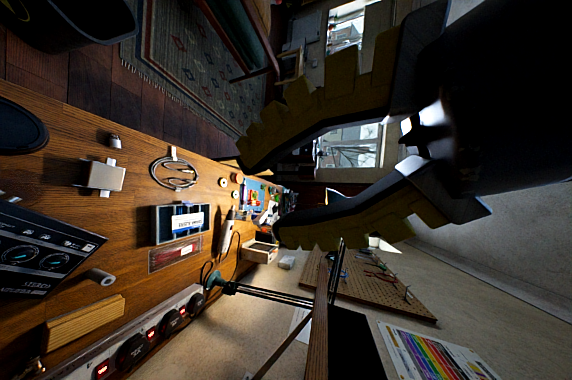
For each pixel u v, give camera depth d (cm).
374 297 69.0
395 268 109.7
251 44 120.9
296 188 279.0
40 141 16.3
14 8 43.7
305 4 281.0
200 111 124.3
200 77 121.8
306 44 276.9
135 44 81.6
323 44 282.5
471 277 103.7
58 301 24.2
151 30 87.9
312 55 289.8
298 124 5.6
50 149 22.4
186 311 43.4
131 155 31.6
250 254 72.7
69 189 24.4
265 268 94.4
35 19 44.8
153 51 89.7
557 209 74.6
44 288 21.2
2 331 20.1
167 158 38.2
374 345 18.5
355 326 23.8
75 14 57.1
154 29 89.3
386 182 5.6
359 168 260.1
